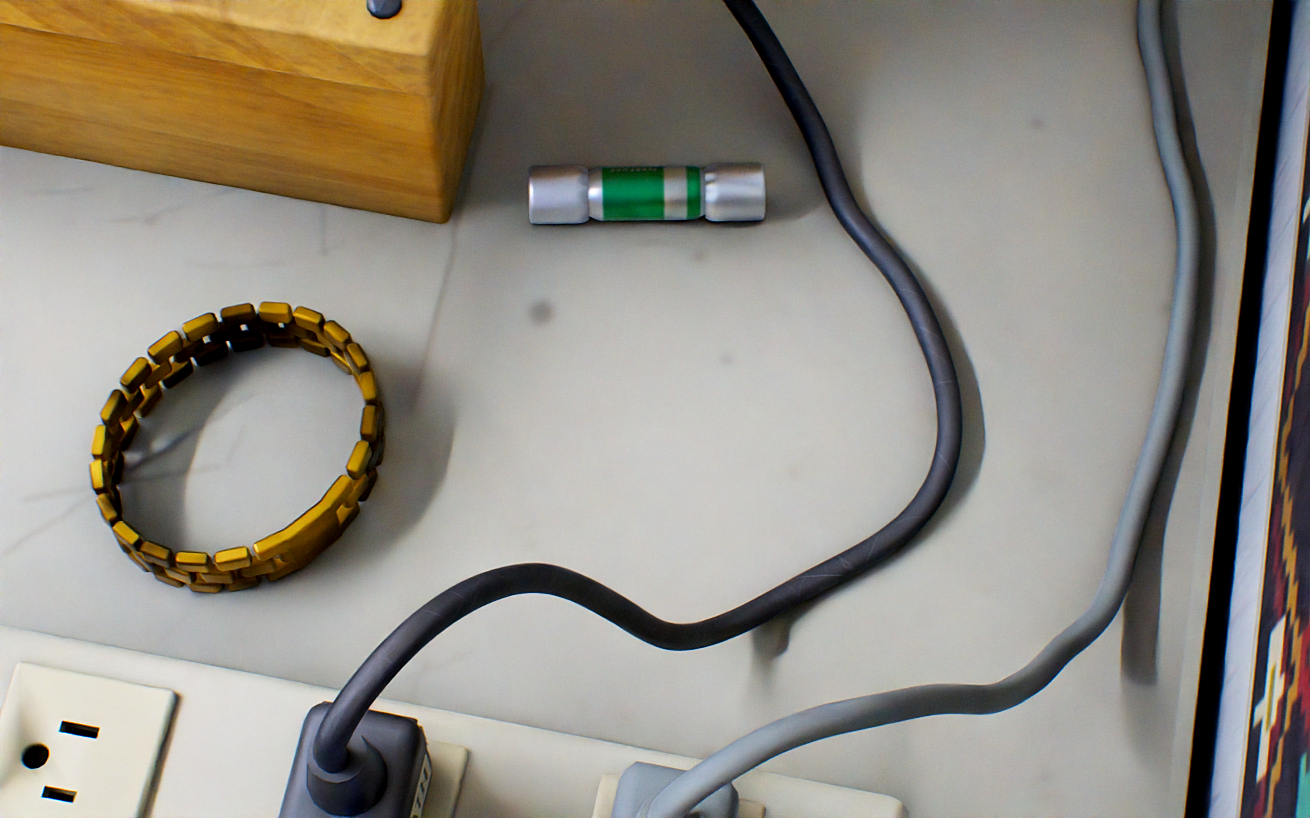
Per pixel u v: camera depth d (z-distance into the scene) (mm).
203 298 526
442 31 456
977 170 542
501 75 550
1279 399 495
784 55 536
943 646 495
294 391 517
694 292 528
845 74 551
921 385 520
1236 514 520
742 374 520
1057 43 556
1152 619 498
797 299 528
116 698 453
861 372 521
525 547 503
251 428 513
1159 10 554
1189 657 495
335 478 509
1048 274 531
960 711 422
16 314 524
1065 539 505
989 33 556
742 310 526
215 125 511
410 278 529
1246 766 460
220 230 533
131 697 453
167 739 452
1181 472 512
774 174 540
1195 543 505
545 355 521
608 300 527
